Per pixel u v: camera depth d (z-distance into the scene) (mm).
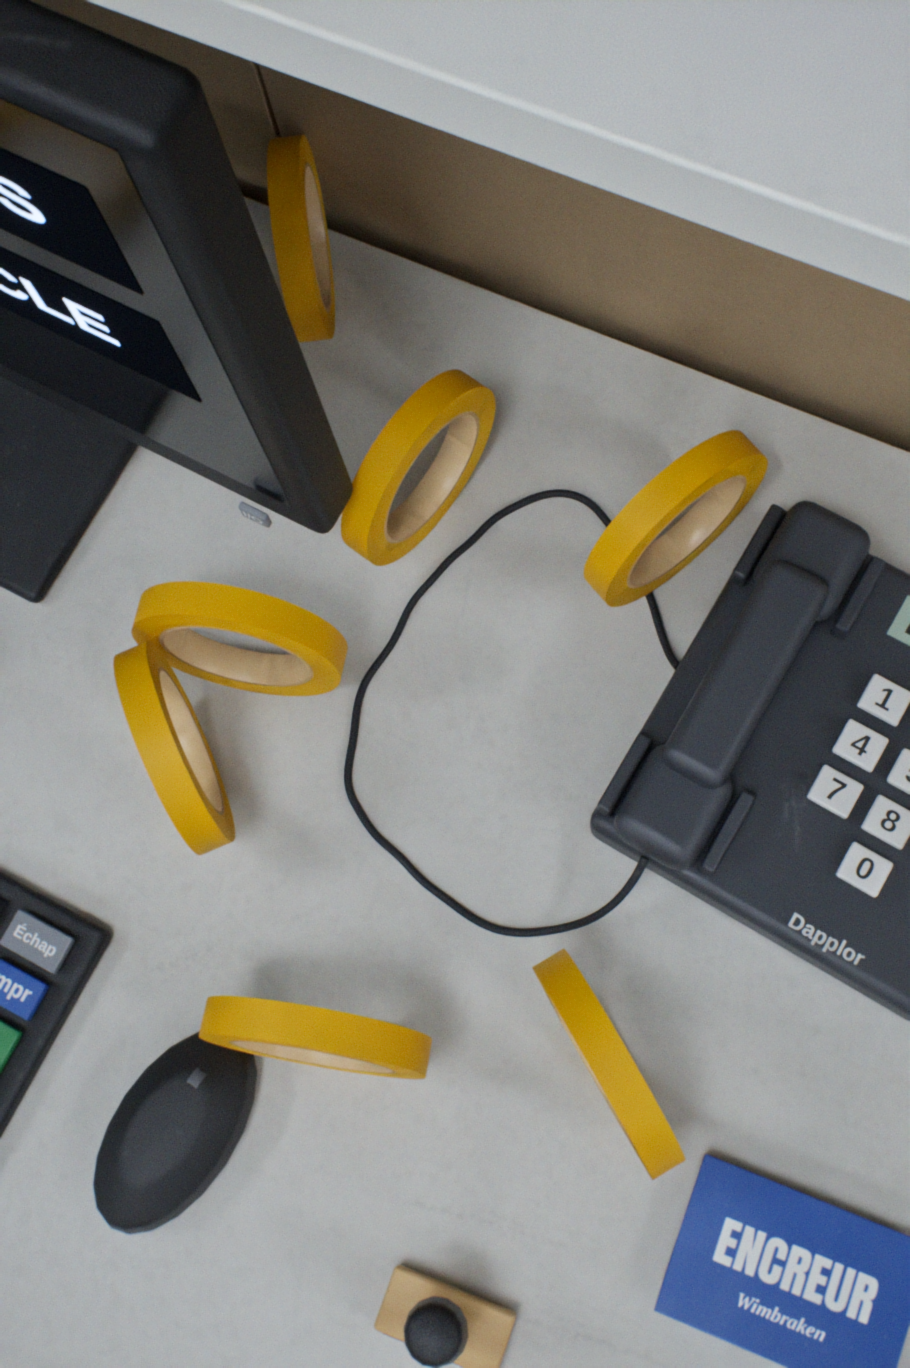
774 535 812
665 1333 753
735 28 305
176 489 903
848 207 291
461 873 826
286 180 830
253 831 841
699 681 814
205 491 901
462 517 884
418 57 309
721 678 772
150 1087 775
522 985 806
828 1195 765
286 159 836
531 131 310
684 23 306
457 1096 793
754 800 794
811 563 797
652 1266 762
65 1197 795
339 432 905
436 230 914
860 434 879
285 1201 785
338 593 877
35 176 538
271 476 726
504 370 908
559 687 850
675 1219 768
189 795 753
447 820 834
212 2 320
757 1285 743
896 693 796
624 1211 771
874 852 781
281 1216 783
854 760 788
